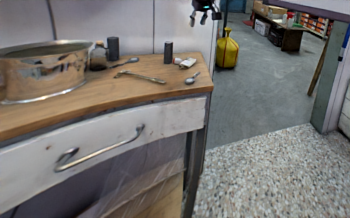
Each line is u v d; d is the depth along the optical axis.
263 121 1.596
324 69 1.521
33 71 0.558
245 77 2.210
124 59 0.778
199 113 0.685
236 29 4.009
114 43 0.740
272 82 2.189
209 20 0.923
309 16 4.557
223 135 1.413
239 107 1.716
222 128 1.471
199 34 0.923
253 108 1.729
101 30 0.767
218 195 1.089
